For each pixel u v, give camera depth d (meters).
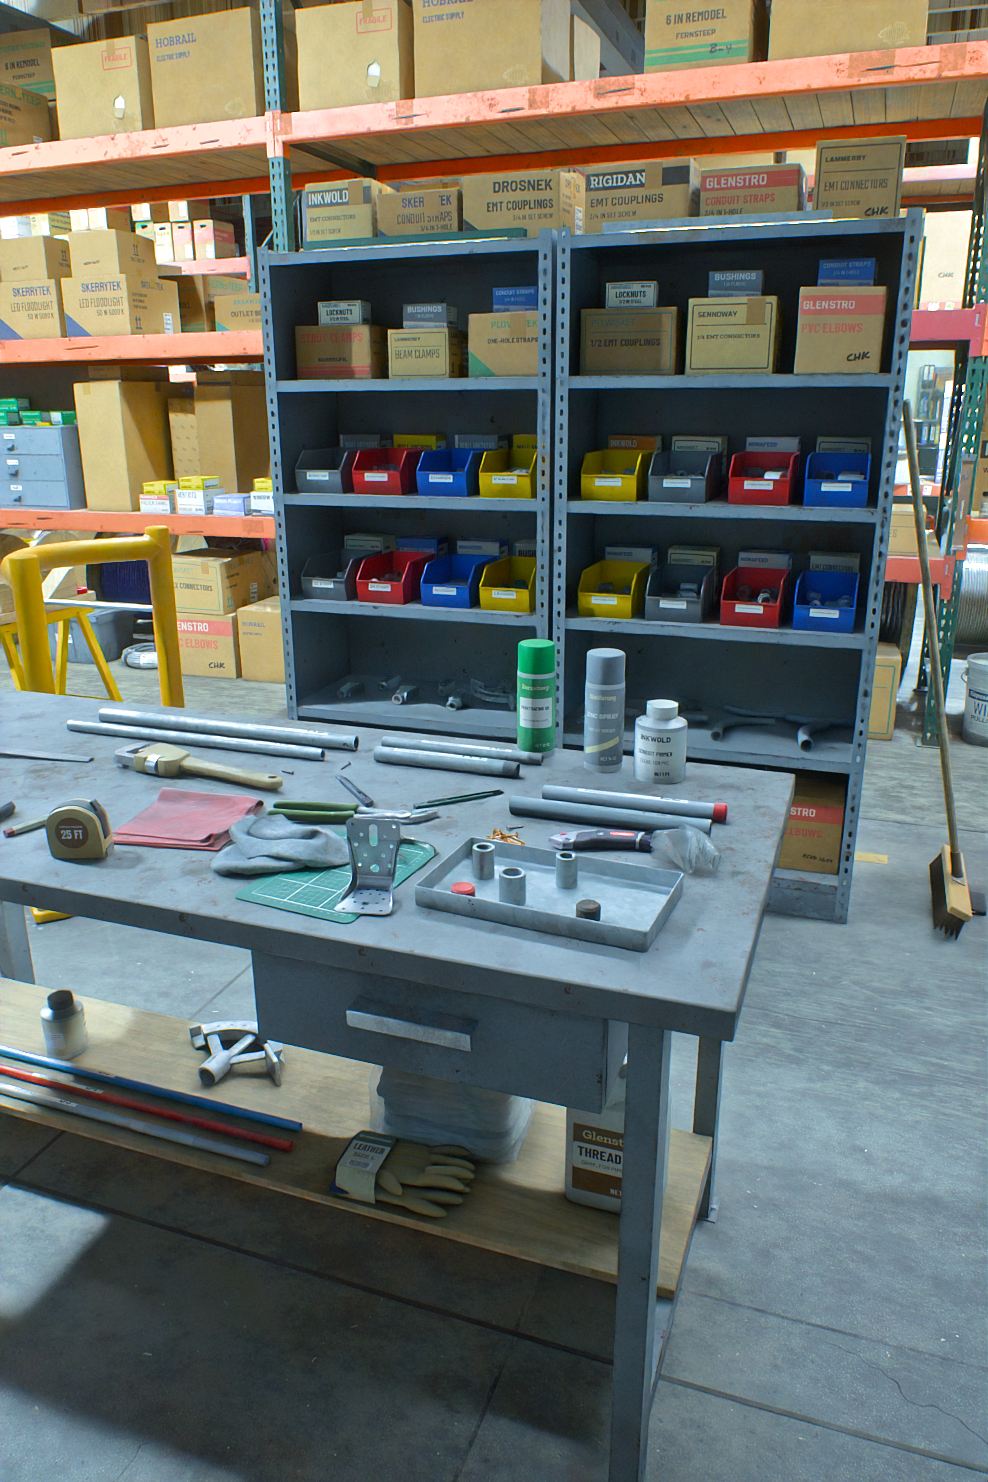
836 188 2.704
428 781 1.731
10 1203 2.022
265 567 6.357
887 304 2.720
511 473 3.056
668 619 3.038
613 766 1.766
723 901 1.312
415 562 3.364
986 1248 1.896
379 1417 1.590
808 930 3.048
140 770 1.772
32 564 2.908
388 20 4.540
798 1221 1.967
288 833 1.446
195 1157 1.860
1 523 6.039
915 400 13.621
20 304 5.625
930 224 7.702
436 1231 1.705
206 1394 1.628
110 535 6.910
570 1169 1.720
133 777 1.759
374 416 3.601
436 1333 1.736
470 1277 1.848
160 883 1.372
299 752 1.836
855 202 2.700
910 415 2.820
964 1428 1.560
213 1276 1.852
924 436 13.444
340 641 3.837
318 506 3.586
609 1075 1.232
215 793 1.637
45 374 6.144
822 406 3.105
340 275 3.492
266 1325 1.752
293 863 1.399
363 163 5.711
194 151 4.981
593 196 2.914
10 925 2.422
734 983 1.128
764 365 2.801
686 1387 1.635
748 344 2.799
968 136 4.756
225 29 4.785
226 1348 1.709
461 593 3.228
